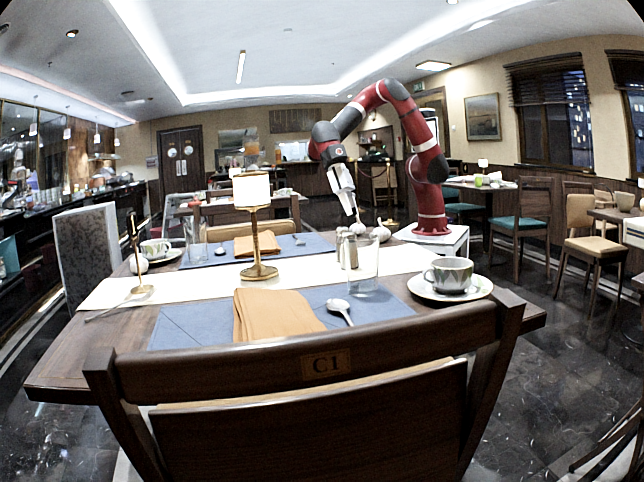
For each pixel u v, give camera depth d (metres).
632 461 0.538
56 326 2.348
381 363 0.310
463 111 4.919
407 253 1.017
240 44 4.276
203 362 0.277
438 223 1.768
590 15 1.692
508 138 4.080
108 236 2.378
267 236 1.235
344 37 4.322
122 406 0.263
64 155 5.034
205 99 7.511
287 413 0.351
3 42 1.264
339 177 1.254
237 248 1.106
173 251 1.150
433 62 4.593
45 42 1.874
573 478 0.810
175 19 2.967
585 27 2.025
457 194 4.122
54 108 4.135
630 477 0.500
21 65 2.023
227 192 2.219
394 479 0.390
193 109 7.797
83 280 2.350
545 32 2.603
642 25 0.953
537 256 3.493
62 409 1.361
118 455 1.143
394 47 4.772
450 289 0.669
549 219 2.739
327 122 1.295
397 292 0.740
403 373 0.393
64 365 0.464
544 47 2.954
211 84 6.487
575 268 2.993
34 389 0.389
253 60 5.186
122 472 1.049
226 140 8.653
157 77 4.405
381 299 0.703
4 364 1.632
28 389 0.386
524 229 2.773
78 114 5.161
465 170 3.170
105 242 2.376
